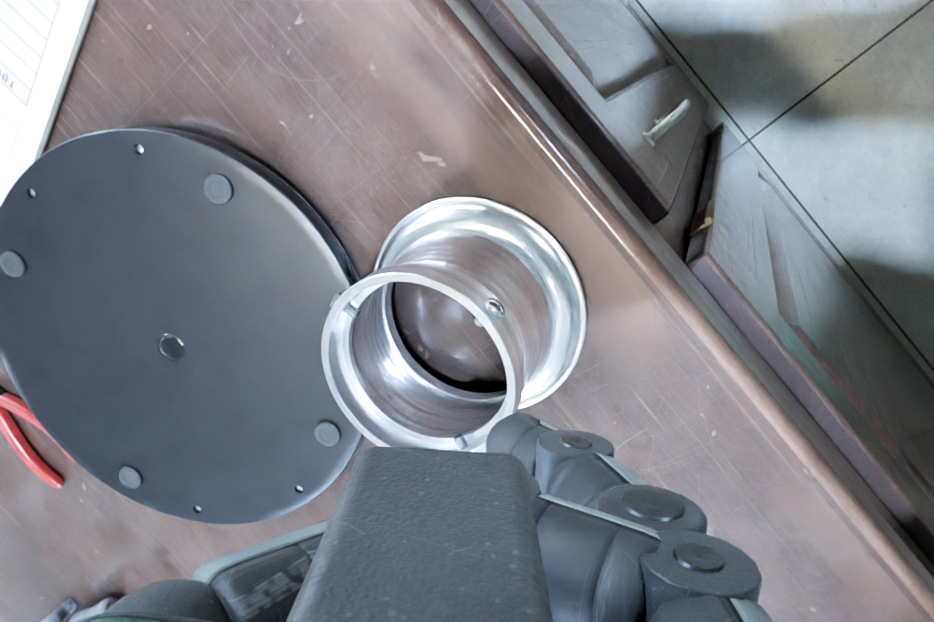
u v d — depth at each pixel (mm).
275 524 468
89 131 393
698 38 1054
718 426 325
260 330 372
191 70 353
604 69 524
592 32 582
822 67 1011
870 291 1105
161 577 543
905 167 1023
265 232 351
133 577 557
